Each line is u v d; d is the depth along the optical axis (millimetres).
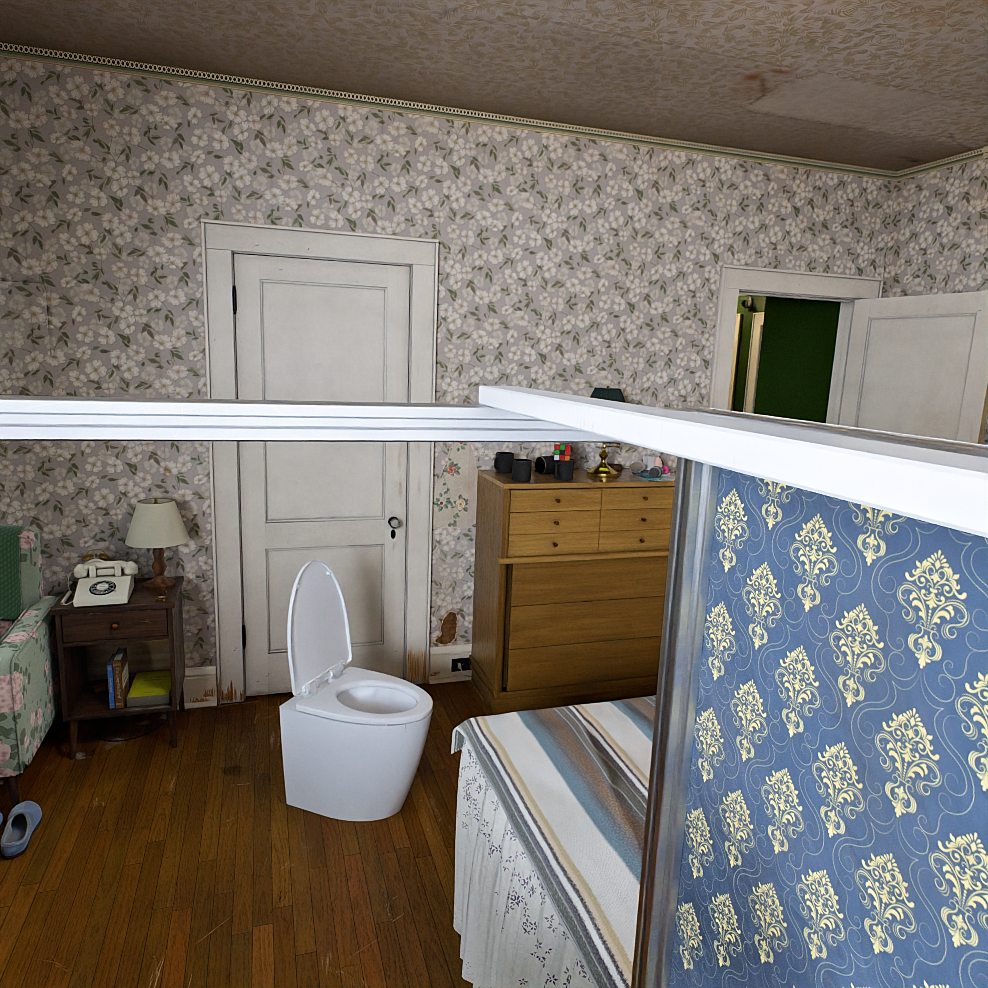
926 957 469
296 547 3391
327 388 3305
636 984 794
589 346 3634
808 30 2369
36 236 2851
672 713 714
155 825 2525
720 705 682
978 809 432
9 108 2747
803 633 573
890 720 493
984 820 429
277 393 3244
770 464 260
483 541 3477
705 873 712
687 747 727
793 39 2438
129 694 2986
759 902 632
